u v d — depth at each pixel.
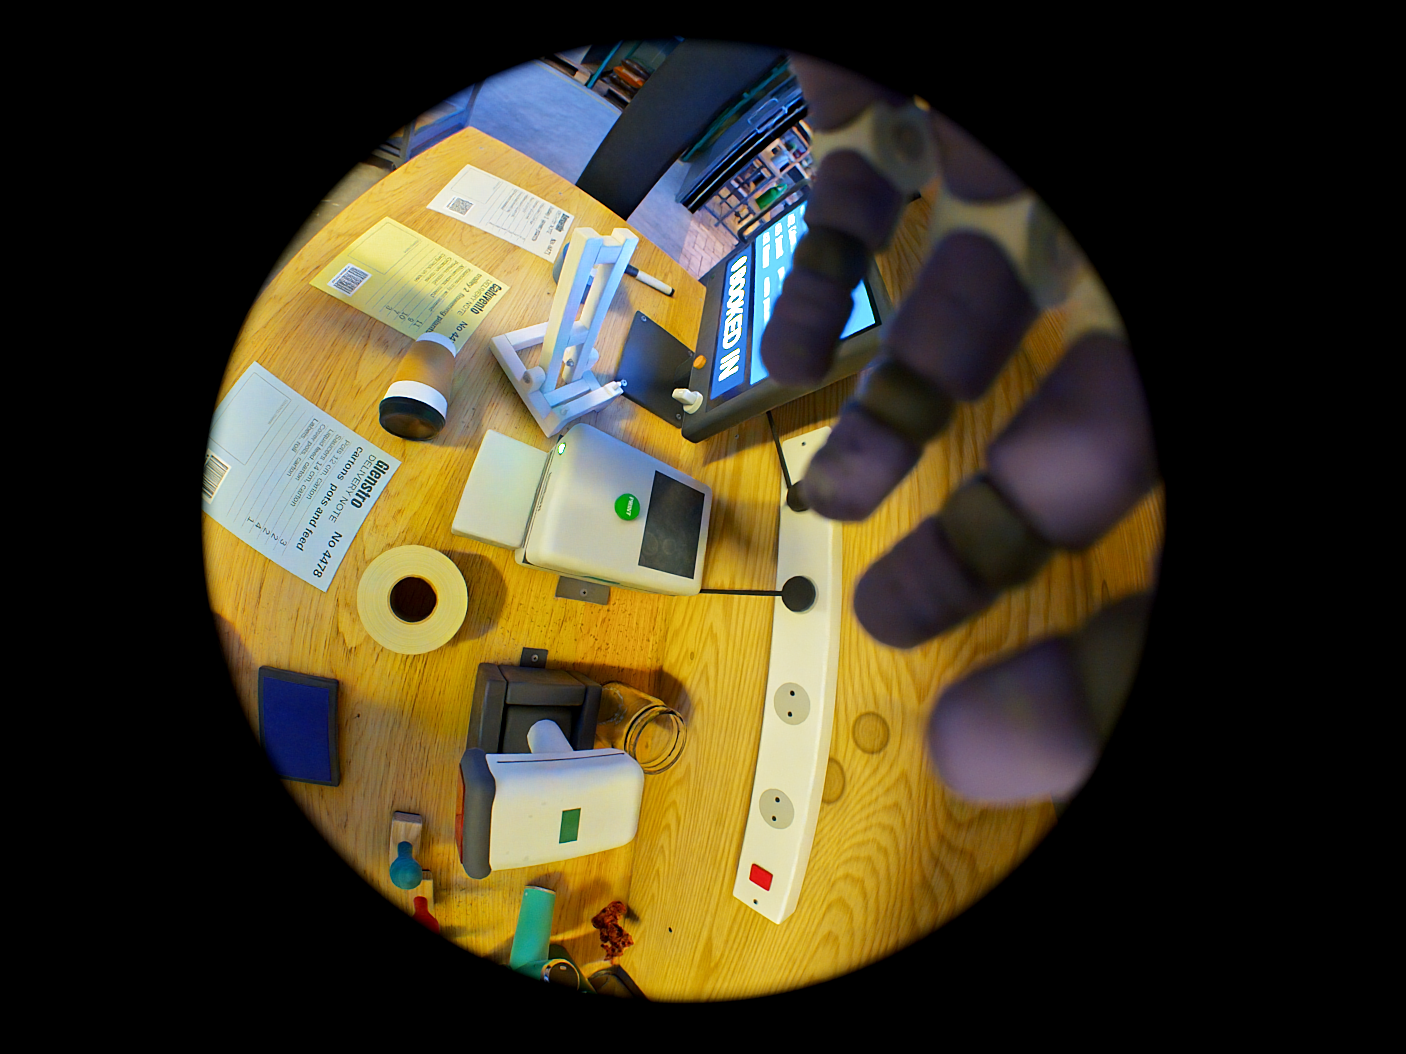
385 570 0.213
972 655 0.185
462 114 0.787
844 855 0.188
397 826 0.180
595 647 0.382
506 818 0.125
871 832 0.184
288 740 0.143
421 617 0.248
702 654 0.393
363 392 0.243
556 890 0.270
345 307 0.224
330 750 0.169
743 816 0.271
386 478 0.255
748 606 0.363
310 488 0.204
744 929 0.205
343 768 0.177
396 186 0.243
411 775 0.219
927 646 0.213
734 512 0.429
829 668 0.249
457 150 0.295
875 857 0.171
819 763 0.225
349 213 0.207
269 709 0.139
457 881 0.206
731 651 0.361
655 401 0.491
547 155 1.379
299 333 0.191
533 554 0.261
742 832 0.263
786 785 0.229
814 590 0.272
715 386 0.358
